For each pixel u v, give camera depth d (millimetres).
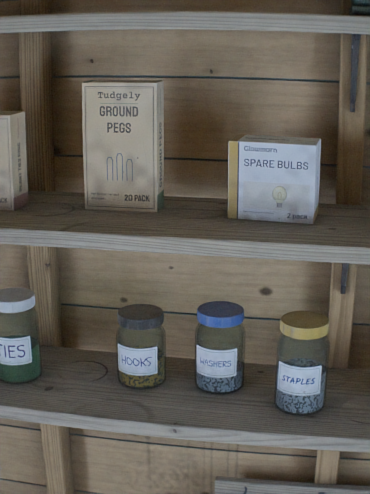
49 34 1121
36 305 1210
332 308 1125
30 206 1060
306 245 888
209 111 1122
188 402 1046
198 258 1188
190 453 1287
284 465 1262
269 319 1196
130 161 1012
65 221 983
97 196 1034
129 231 939
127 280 1218
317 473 1206
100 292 1232
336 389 1079
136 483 1324
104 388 1084
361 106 1038
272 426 981
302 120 1102
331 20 812
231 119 1120
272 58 1085
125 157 1011
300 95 1092
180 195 1165
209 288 1198
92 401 1046
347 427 974
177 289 1208
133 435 1297
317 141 973
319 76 1080
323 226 964
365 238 913
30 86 1113
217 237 915
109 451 1315
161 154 1027
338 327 1131
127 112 994
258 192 977
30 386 1084
